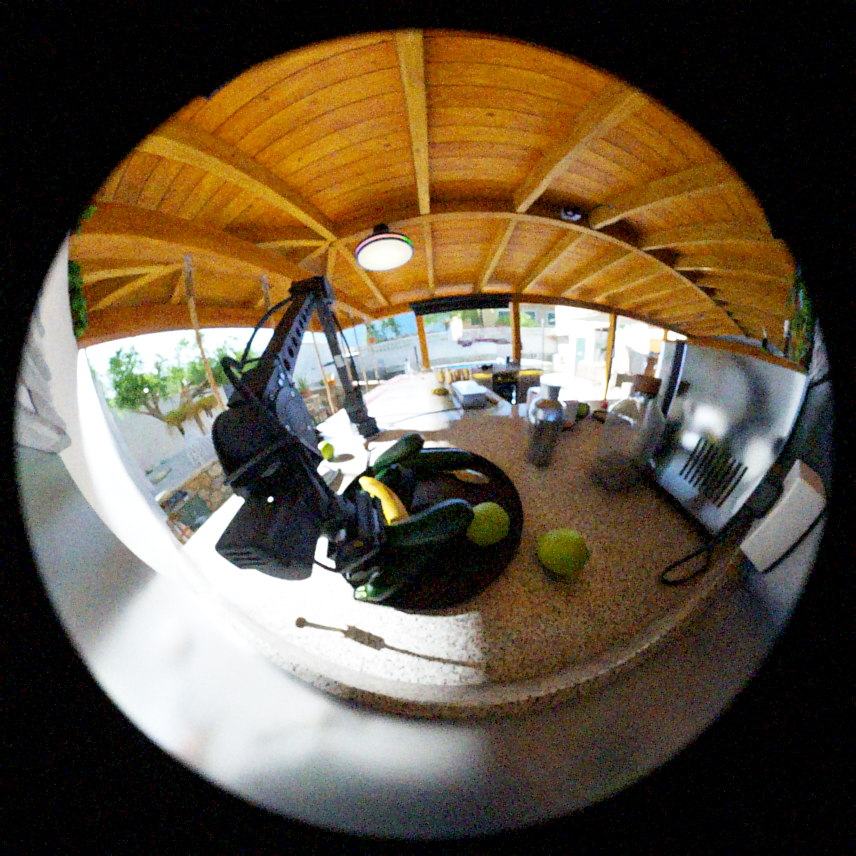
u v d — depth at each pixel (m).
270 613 0.127
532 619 0.117
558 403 0.288
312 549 0.103
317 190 0.342
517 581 0.165
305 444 0.106
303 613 0.140
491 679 0.070
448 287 2.187
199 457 1.299
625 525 0.165
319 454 0.137
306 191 0.317
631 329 3.731
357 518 0.170
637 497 0.193
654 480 0.185
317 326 2.143
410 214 0.714
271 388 0.102
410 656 0.104
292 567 0.084
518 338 2.479
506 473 0.366
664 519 0.129
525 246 1.121
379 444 0.604
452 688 0.064
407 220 0.753
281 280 0.692
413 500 0.339
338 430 0.822
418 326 2.535
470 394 0.773
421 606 0.158
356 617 0.146
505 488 0.324
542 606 0.126
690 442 0.107
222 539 0.056
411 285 2.032
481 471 0.387
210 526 0.263
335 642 0.113
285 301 0.195
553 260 1.132
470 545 0.230
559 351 9.304
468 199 0.609
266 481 0.095
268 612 0.128
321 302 0.266
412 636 0.125
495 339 9.801
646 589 0.074
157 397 1.213
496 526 0.197
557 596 0.129
